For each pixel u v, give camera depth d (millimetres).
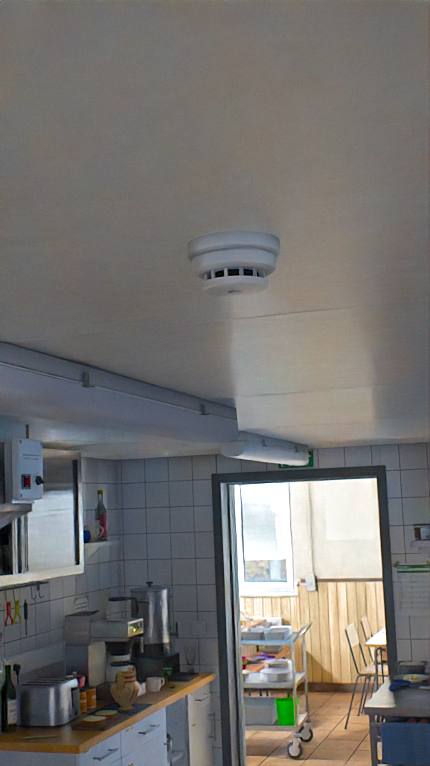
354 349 2182
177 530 6176
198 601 6084
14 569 4348
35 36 702
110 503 6217
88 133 884
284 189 1062
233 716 5996
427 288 1584
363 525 9977
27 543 4469
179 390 2804
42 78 770
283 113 856
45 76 766
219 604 6028
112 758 4629
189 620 6090
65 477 4881
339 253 1342
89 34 702
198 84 791
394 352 2248
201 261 1235
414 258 1385
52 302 1580
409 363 2437
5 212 1104
